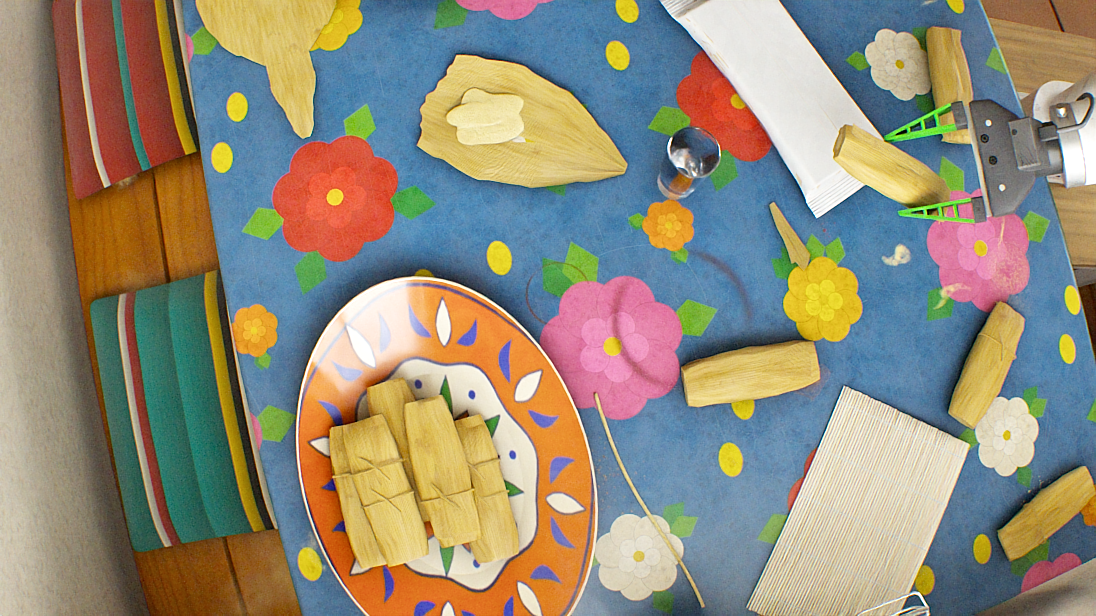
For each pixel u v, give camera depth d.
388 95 0.891
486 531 0.814
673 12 0.886
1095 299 1.457
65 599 0.963
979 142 0.719
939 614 0.832
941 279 0.870
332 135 0.886
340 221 0.877
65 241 1.224
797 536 0.838
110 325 1.138
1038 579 0.834
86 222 1.196
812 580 0.831
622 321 0.866
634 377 0.860
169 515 1.109
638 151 0.884
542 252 0.873
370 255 0.873
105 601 1.067
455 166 0.872
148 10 1.183
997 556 0.838
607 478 0.850
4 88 1.082
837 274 0.870
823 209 0.863
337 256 0.873
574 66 0.894
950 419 0.854
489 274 0.871
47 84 1.236
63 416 1.099
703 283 0.870
